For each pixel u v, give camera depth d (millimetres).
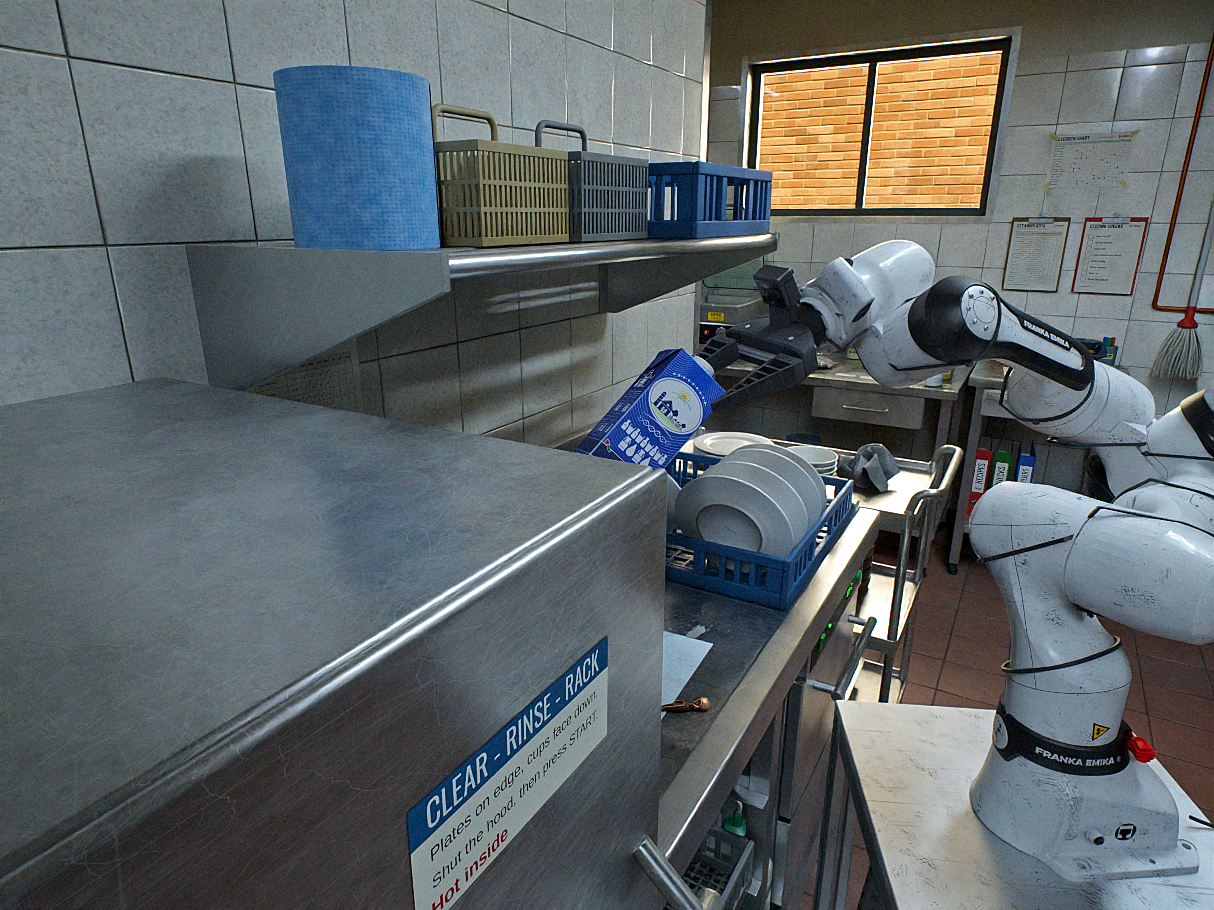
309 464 593
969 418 3678
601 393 1965
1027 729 795
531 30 1492
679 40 2030
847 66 3633
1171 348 3067
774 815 1540
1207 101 2924
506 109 1464
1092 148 3145
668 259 1790
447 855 406
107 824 244
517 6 1445
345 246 884
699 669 1179
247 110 1010
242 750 282
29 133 804
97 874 240
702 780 923
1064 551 734
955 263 3525
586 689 519
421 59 1258
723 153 3943
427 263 761
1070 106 3146
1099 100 3092
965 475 3219
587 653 513
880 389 3180
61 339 861
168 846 260
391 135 868
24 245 816
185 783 263
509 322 1579
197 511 499
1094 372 924
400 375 1331
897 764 941
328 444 645
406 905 383
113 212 887
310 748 310
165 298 955
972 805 873
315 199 873
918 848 816
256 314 926
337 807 329
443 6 1282
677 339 2324
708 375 804
